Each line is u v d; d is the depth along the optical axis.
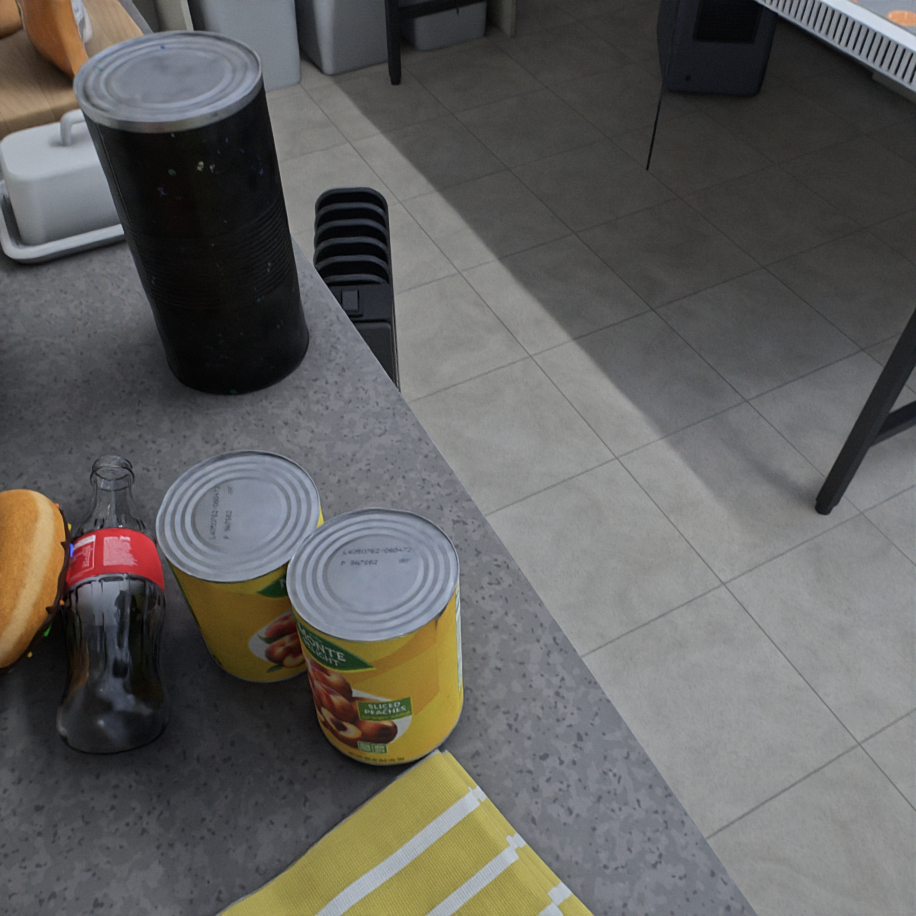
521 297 2.058
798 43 2.869
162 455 0.564
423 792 0.421
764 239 2.200
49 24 0.779
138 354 0.624
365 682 0.379
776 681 1.441
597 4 3.055
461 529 0.527
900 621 1.512
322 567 0.389
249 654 0.441
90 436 0.575
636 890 0.399
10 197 0.673
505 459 1.743
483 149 2.465
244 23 2.485
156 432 0.577
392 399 0.596
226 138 0.467
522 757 0.439
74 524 0.530
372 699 0.388
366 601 0.374
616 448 1.762
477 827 0.409
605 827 0.417
